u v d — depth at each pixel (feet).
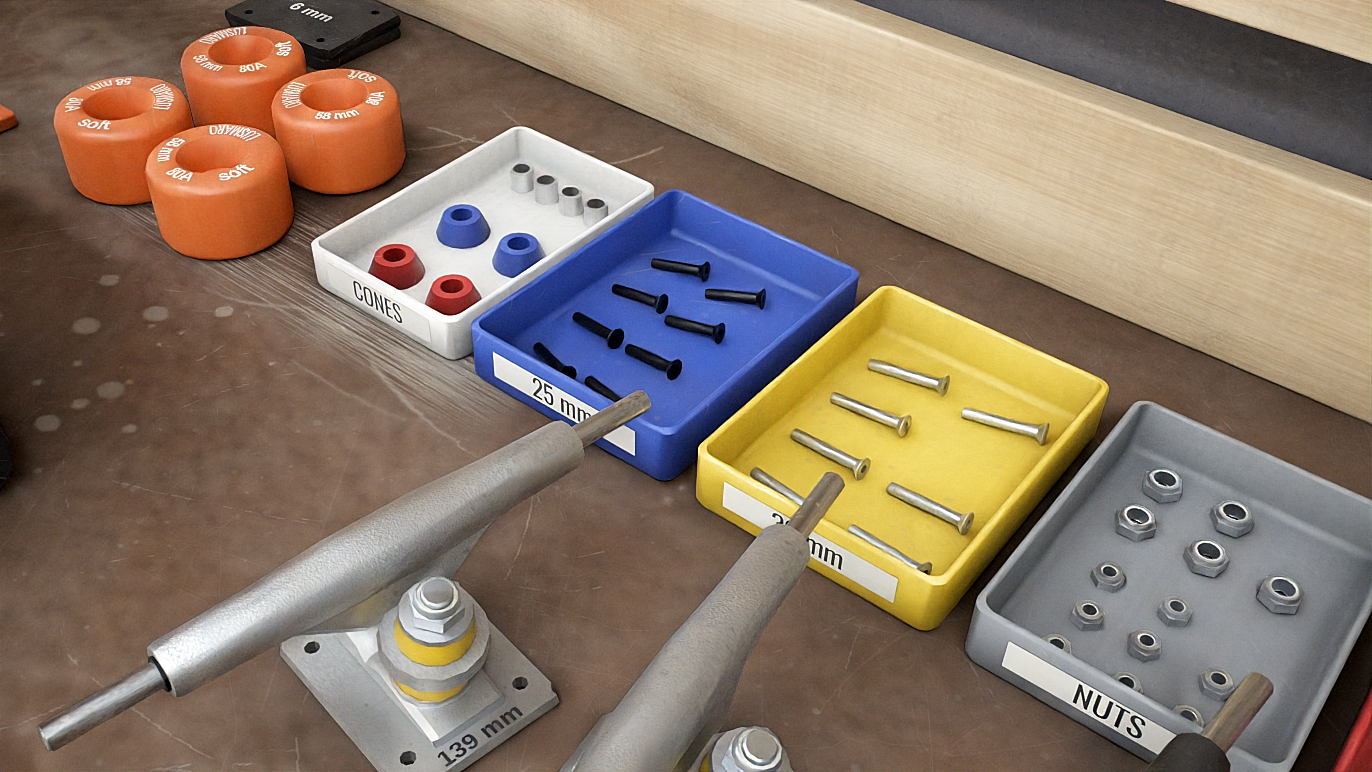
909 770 1.355
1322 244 1.680
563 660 1.443
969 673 1.447
